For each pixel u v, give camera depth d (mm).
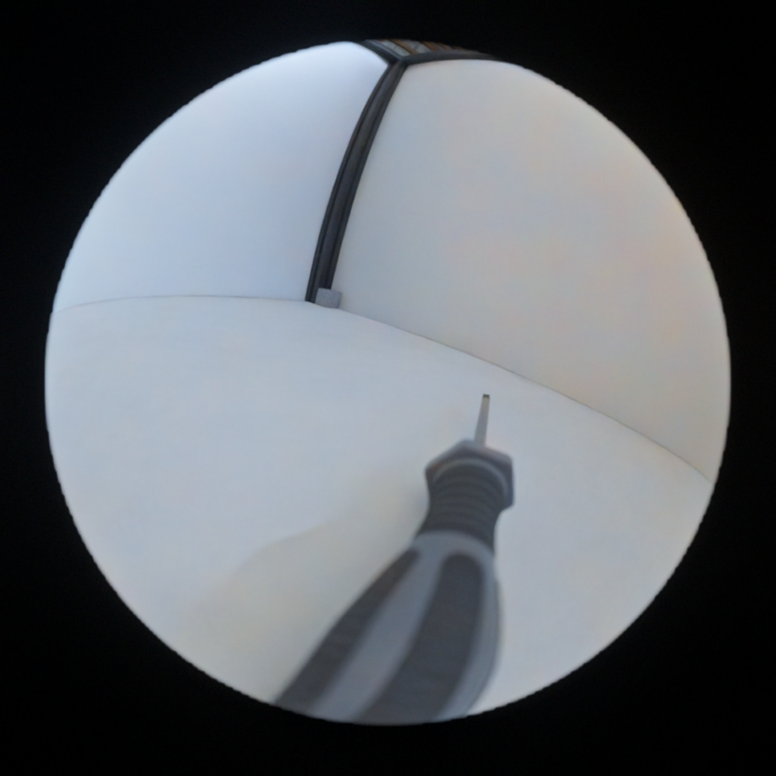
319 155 364
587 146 169
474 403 164
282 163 322
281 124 264
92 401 51
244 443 72
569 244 250
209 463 58
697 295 124
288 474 66
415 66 261
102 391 59
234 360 130
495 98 219
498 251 313
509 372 321
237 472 60
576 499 81
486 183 296
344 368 165
